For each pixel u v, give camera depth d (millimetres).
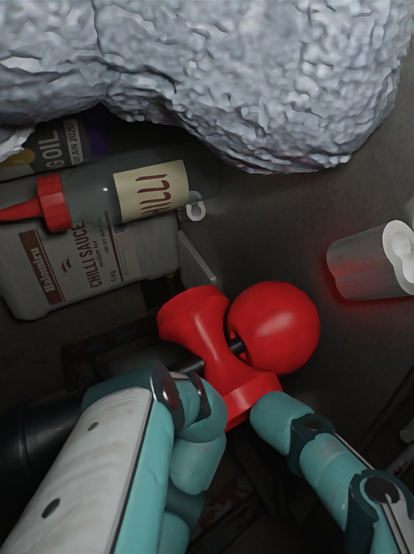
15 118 91
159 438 53
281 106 95
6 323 484
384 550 62
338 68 86
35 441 114
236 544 562
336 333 193
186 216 326
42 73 77
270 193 220
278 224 220
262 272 258
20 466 107
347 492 80
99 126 267
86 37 78
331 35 80
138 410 55
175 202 260
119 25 79
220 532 542
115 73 93
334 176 164
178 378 87
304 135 104
